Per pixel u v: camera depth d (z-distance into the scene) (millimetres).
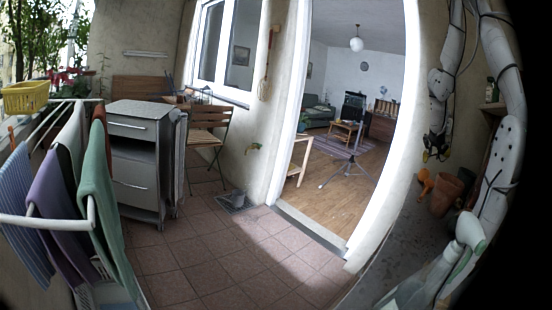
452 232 186
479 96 329
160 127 1136
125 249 986
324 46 5950
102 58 2881
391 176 873
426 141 467
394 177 853
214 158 2218
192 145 1884
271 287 859
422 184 523
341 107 5429
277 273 978
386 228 758
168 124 1323
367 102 4990
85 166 209
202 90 2110
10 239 77
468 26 319
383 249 265
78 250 168
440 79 299
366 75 4969
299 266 1028
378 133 4365
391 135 4017
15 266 130
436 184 334
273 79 1611
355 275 750
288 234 1382
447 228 215
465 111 419
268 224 1509
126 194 1167
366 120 4681
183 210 1572
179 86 3431
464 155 408
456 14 183
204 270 975
